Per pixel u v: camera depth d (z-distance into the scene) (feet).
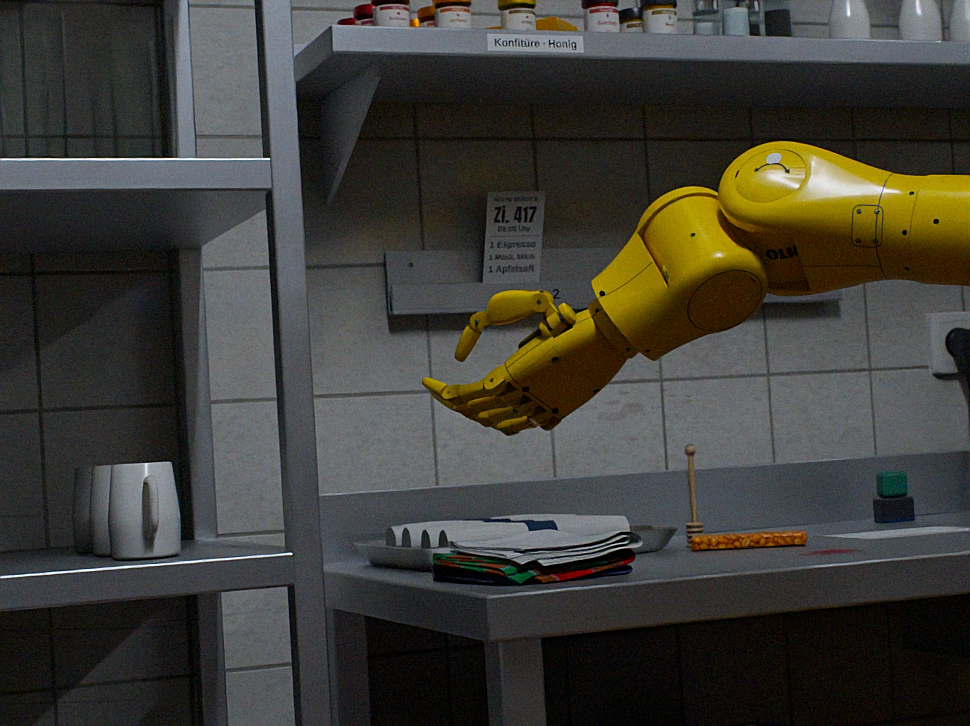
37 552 6.320
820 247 4.411
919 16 7.107
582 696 7.201
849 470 7.612
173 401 6.696
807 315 7.668
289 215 5.344
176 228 6.056
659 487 7.296
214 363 6.760
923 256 4.302
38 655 6.471
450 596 5.239
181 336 6.617
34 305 6.543
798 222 4.382
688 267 4.435
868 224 4.344
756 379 7.563
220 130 6.821
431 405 7.054
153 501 5.268
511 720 5.074
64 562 5.499
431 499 6.952
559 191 7.298
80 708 6.511
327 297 6.929
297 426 5.313
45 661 6.478
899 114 7.892
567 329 4.651
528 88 6.924
